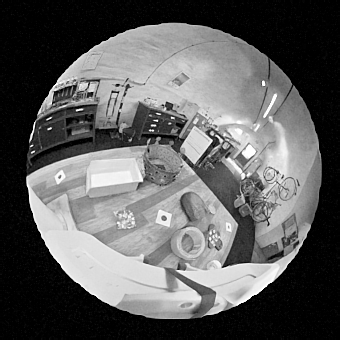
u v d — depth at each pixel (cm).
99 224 17.4
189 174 54.7
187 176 52.4
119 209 24.1
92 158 29.4
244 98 191.4
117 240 17.4
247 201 276.7
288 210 83.1
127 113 193.5
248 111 274.6
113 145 154.0
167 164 51.3
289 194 105.1
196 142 113.1
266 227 139.1
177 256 21.1
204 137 104.0
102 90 98.0
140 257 7.6
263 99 116.0
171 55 75.4
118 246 16.3
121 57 46.4
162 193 36.7
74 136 86.6
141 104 173.2
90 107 75.6
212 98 264.0
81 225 13.4
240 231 150.7
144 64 87.8
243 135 551.6
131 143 184.8
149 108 154.8
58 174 14.7
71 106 44.3
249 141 530.0
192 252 21.9
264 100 115.9
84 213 16.3
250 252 109.3
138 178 28.7
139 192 32.0
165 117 203.3
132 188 29.5
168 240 24.4
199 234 25.7
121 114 184.1
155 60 84.5
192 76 149.7
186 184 47.3
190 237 28.0
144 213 27.5
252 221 202.7
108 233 17.3
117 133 183.4
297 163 77.3
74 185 18.6
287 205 97.8
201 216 30.4
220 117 449.1
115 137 170.6
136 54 53.7
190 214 32.1
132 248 17.9
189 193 34.6
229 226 39.3
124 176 32.8
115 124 153.9
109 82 91.4
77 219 13.5
